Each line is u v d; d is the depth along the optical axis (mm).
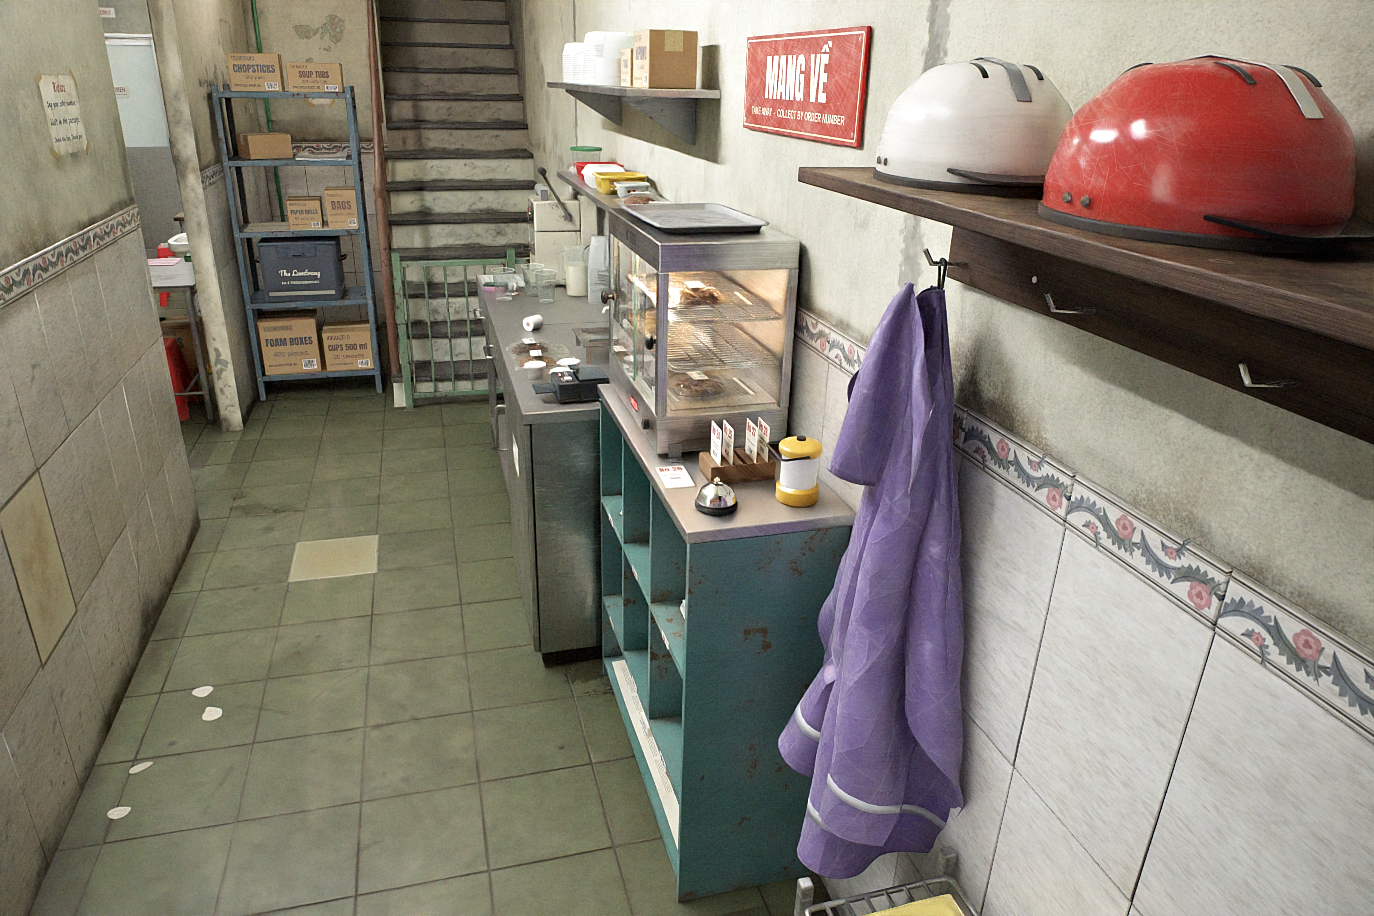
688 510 1765
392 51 6544
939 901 1402
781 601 1799
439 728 2580
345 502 3908
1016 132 960
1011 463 1275
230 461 4284
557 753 2497
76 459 2472
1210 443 943
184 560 3408
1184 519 985
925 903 1397
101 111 2892
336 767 2424
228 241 4669
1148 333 986
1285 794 888
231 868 2105
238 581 3287
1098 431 1104
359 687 2742
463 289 5405
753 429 1885
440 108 6322
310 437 4586
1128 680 1089
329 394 5194
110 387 2780
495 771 2426
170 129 4061
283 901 2026
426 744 2517
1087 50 1065
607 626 2758
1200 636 977
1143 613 1057
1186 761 1010
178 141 4088
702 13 2429
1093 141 746
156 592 3052
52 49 2523
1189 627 991
